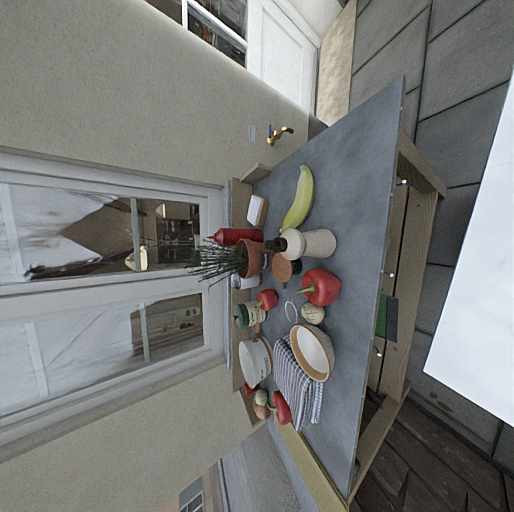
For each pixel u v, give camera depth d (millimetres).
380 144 232
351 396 289
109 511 612
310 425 393
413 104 737
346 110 1046
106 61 461
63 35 410
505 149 162
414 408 755
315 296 284
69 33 415
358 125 260
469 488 504
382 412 641
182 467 773
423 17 690
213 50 620
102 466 582
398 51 778
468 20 580
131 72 496
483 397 180
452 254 647
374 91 887
